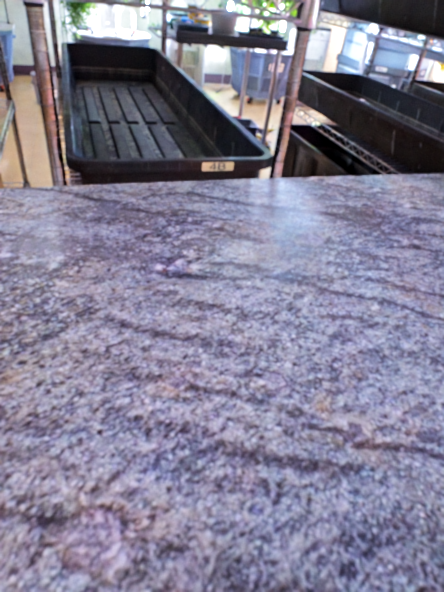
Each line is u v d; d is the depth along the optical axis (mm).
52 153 677
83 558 140
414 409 208
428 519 164
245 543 150
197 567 142
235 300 262
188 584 138
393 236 355
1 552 139
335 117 1698
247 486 167
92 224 317
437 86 2271
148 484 163
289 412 198
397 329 256
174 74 1389
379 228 364
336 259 315
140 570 140
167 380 206
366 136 1532
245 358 223
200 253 301
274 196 394
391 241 347
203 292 265
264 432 188
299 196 400
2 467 162
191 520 154
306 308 263
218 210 358
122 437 178
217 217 348
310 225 354
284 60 3880
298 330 246
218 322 244
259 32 1902
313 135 2198
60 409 186
